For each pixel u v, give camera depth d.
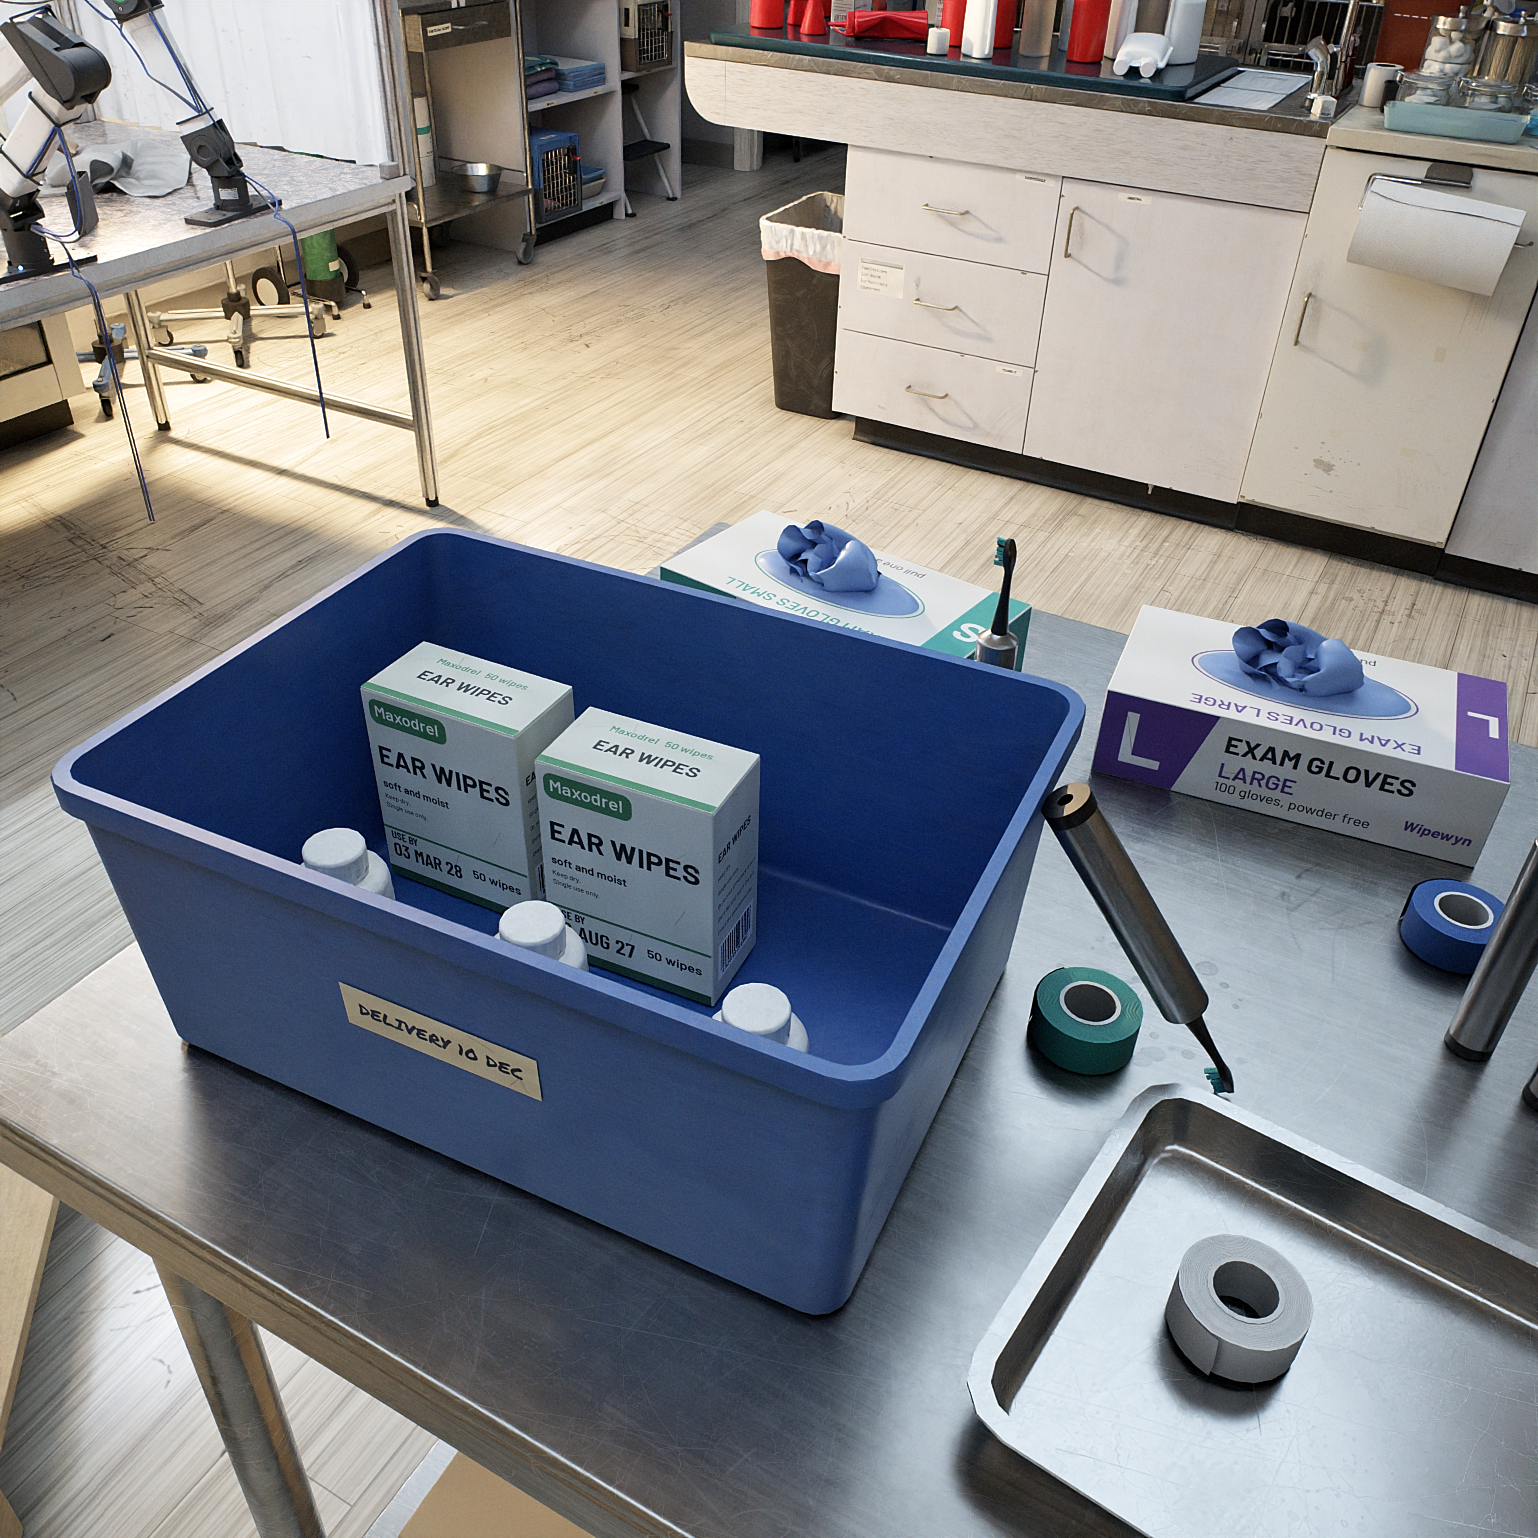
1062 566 3.119
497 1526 0.931
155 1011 0.712
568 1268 0.597
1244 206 2.888
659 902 0.694
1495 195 2.635
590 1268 0.597
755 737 0.772
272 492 3.304
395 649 0.792
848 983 0.742
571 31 5.142
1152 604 2.985
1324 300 2.876
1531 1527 0.519
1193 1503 0.522
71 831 2.238
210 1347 0.812
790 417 3.800
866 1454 0.535
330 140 2.926
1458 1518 0.521
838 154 6.531
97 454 3.451
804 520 3.271
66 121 2.072
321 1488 1.397
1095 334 3.178
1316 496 3.088
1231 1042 0.718
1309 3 4.747
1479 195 2.647
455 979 0.546
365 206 2.781
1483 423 2.845
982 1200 0.633
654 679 0.783
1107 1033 0.686
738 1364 0.563
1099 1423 0.547
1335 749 0.837
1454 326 2.782
